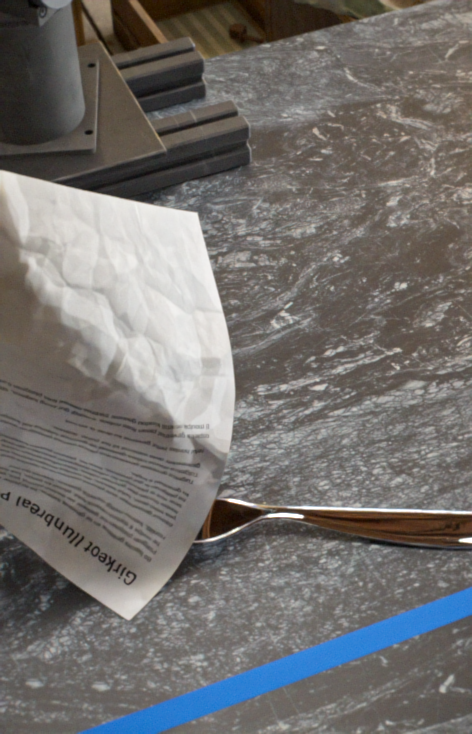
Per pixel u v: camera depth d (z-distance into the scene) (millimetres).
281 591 679
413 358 782
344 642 658
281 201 878
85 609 677
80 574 690
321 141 918
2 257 575
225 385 656
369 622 665
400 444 740
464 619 664
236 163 900
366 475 726
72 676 652
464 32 998
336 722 630
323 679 645
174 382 637
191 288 649
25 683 650
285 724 630
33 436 655
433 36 996
